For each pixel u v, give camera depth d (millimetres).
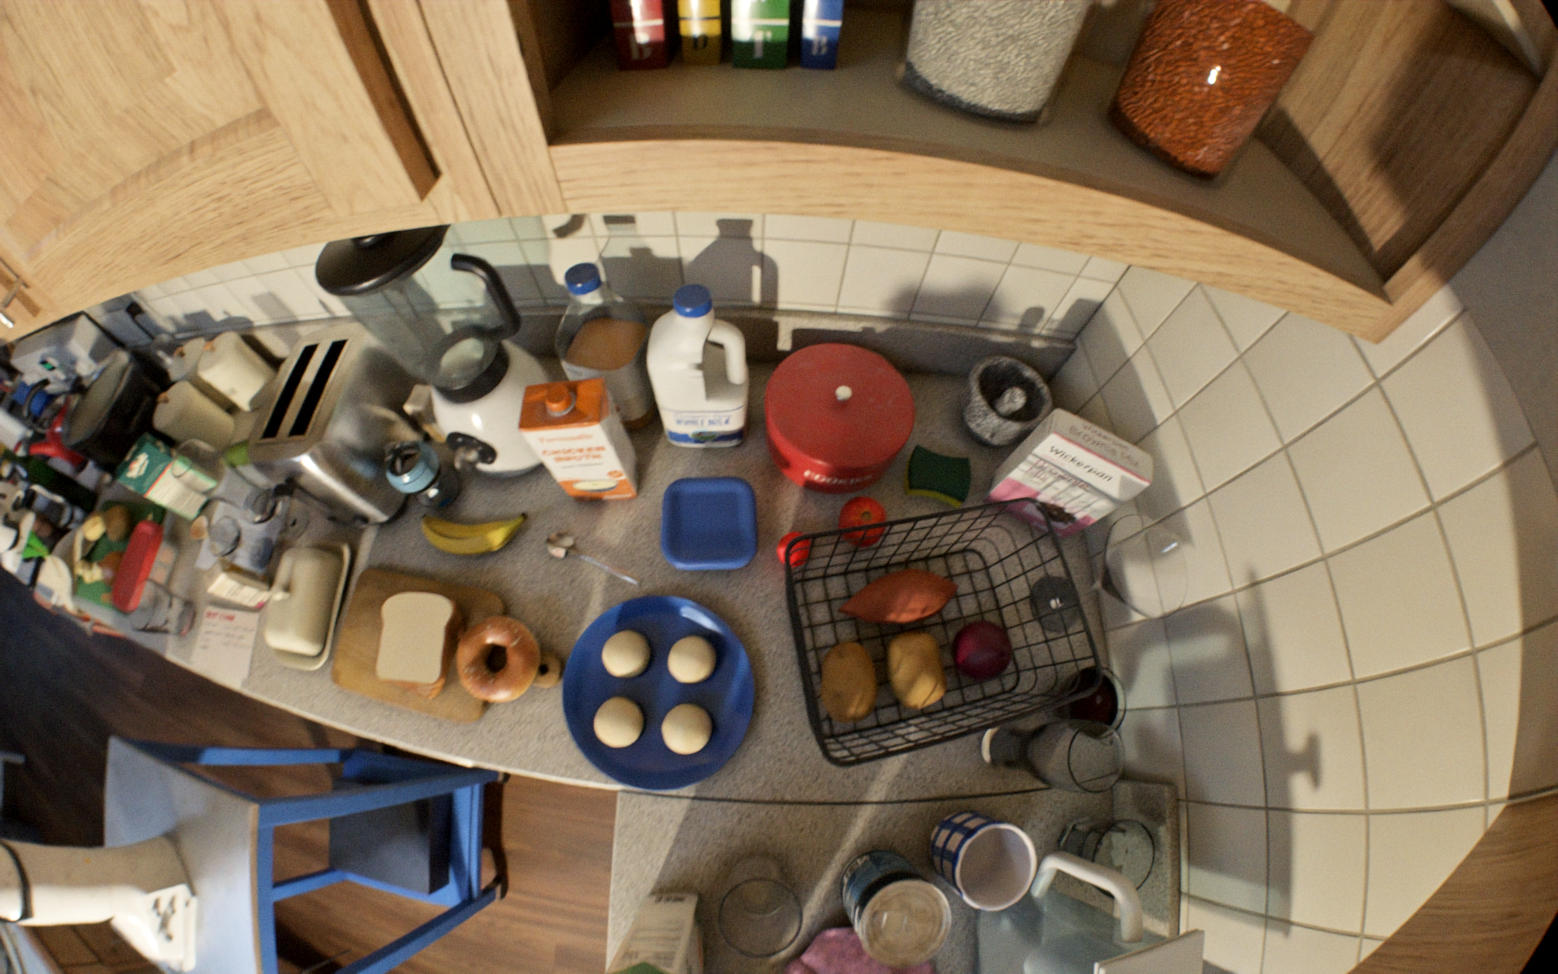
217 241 182
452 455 665
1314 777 231
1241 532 365
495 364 524
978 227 214
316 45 111
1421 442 184
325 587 532
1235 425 378
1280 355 319
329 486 493
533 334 705
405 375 614
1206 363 416
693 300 476
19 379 591
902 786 483
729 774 489
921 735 510
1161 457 489
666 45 220
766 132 189
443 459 661
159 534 515
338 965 836
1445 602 154
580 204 213
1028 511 610
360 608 535
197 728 1115
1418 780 137
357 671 497
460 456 551
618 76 225
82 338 541
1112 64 318
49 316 211
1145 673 476
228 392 641
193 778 408
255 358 673
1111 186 189
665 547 549
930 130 198
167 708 1120
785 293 647
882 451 582
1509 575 104
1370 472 230
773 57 222
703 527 566
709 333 518
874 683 498
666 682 529
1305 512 293
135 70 83
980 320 665
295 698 485
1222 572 385
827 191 205
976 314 653
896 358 725
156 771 390
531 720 506
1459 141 99
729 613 574
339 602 540
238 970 280
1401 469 201
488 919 999
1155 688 455
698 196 210
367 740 1206
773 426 596
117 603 443
